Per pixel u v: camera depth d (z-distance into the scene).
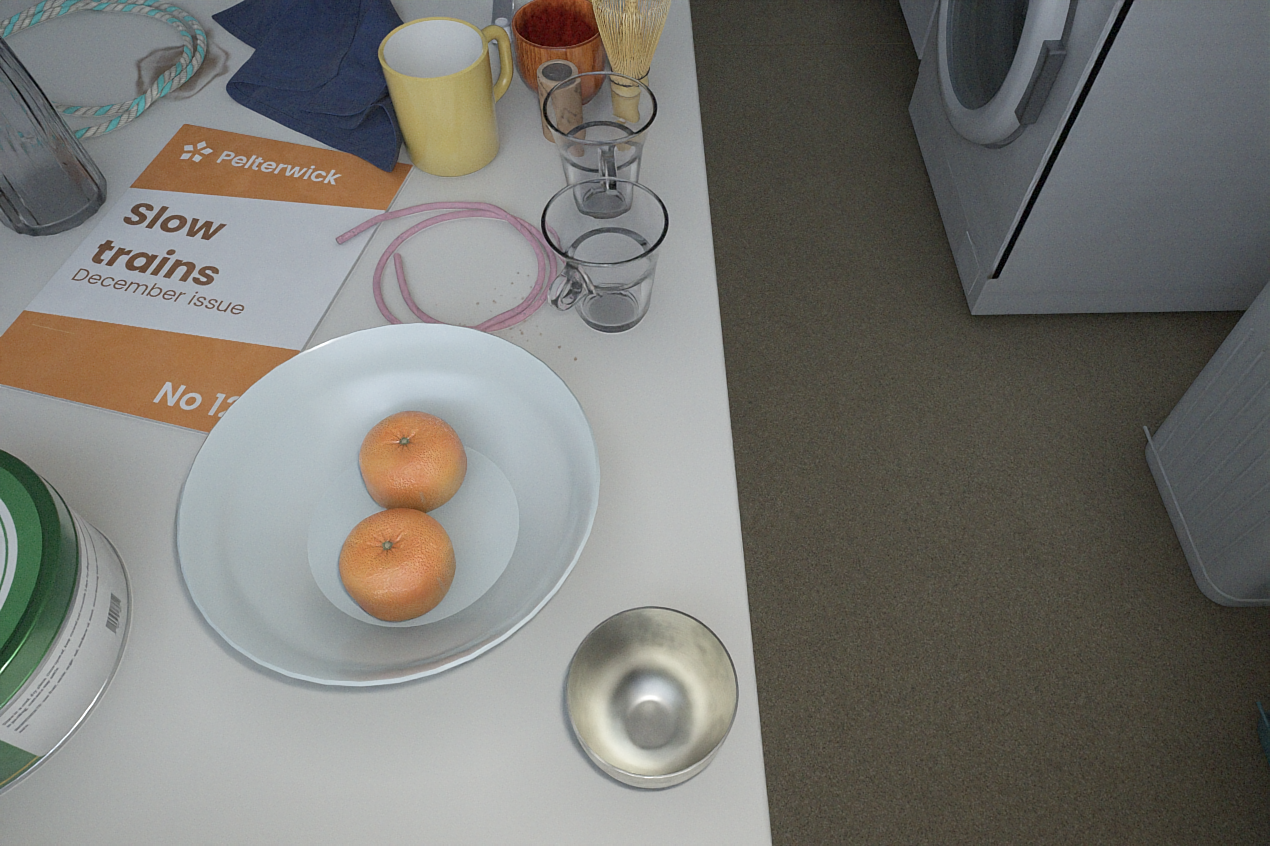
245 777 0.458
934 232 1.732
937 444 1.456
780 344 1.573
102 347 0.612
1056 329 1.595
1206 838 1.125
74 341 0.614
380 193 0.699
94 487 0.554
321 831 0.444
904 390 1.518
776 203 1.776
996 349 1.569
